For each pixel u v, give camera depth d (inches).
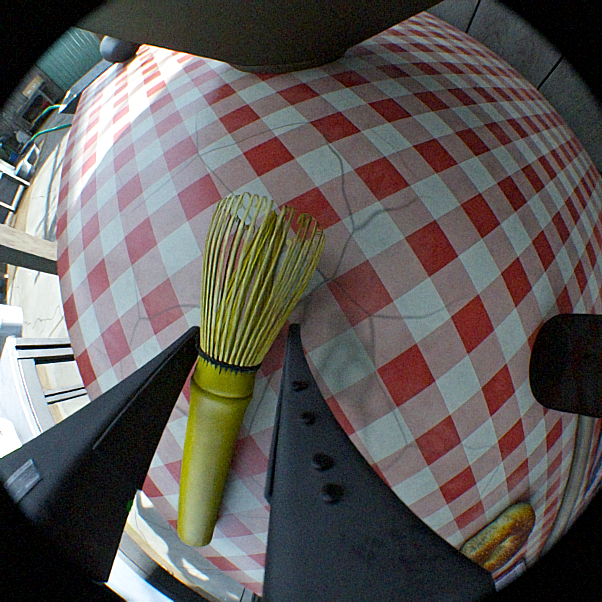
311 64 4.98
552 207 4.25
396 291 4.34
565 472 2.93
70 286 4.97
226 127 5.11
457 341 4.14
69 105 23.72
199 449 3.05
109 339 4.65
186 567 27.44
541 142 4.53
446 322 4.20
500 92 4.92
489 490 3.48
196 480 3.03
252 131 5.02
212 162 4.98
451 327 4.18
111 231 5.01
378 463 3.94
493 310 4.13
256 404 4.27
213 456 3.10
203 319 3.15
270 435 4.17
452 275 4.30
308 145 4.85
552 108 4.77
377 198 4.58
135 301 4.70
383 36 5.57
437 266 4.34
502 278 4.19
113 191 5.20
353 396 4.17
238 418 3.34
